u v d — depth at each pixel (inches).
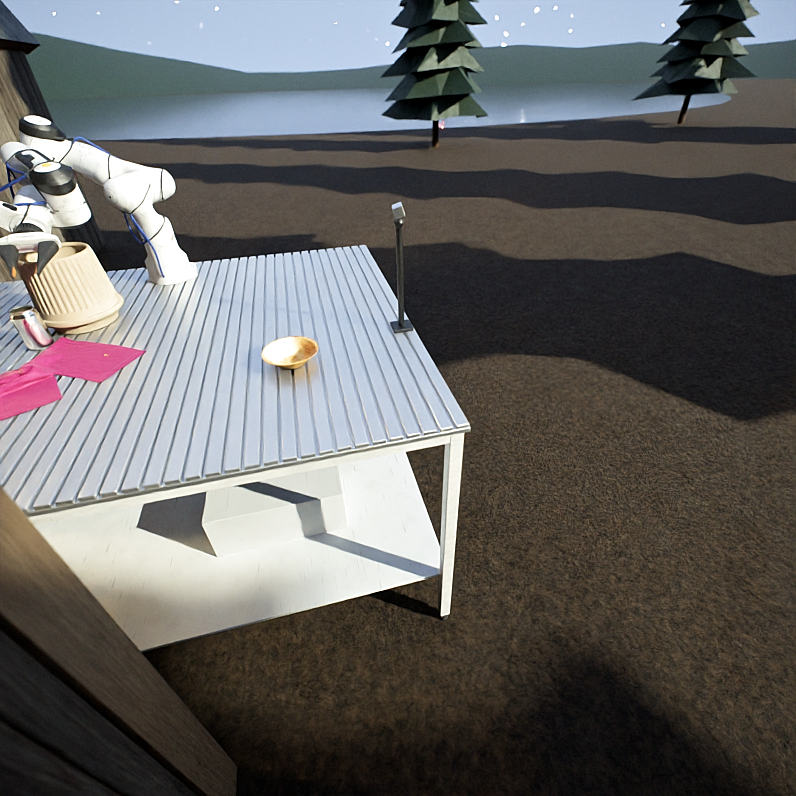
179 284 64.86
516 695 50.94
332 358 47.59
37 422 38.97
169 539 58.52
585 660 53.79
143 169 59.10
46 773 19.78
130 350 48.95
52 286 48.54
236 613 50.17
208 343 50.02
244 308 57.49
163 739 31.05
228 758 43.58
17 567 20.12
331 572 54.06
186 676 53.38
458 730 48.35
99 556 56.66
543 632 56.60
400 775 45.35
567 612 58.62
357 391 42.47
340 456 35.86
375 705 50.45
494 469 80.11
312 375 44.12
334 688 51.96
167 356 48.21
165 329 53.55
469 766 45.81
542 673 52.74
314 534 58.38
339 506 56.44
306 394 41.48
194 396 41.64
